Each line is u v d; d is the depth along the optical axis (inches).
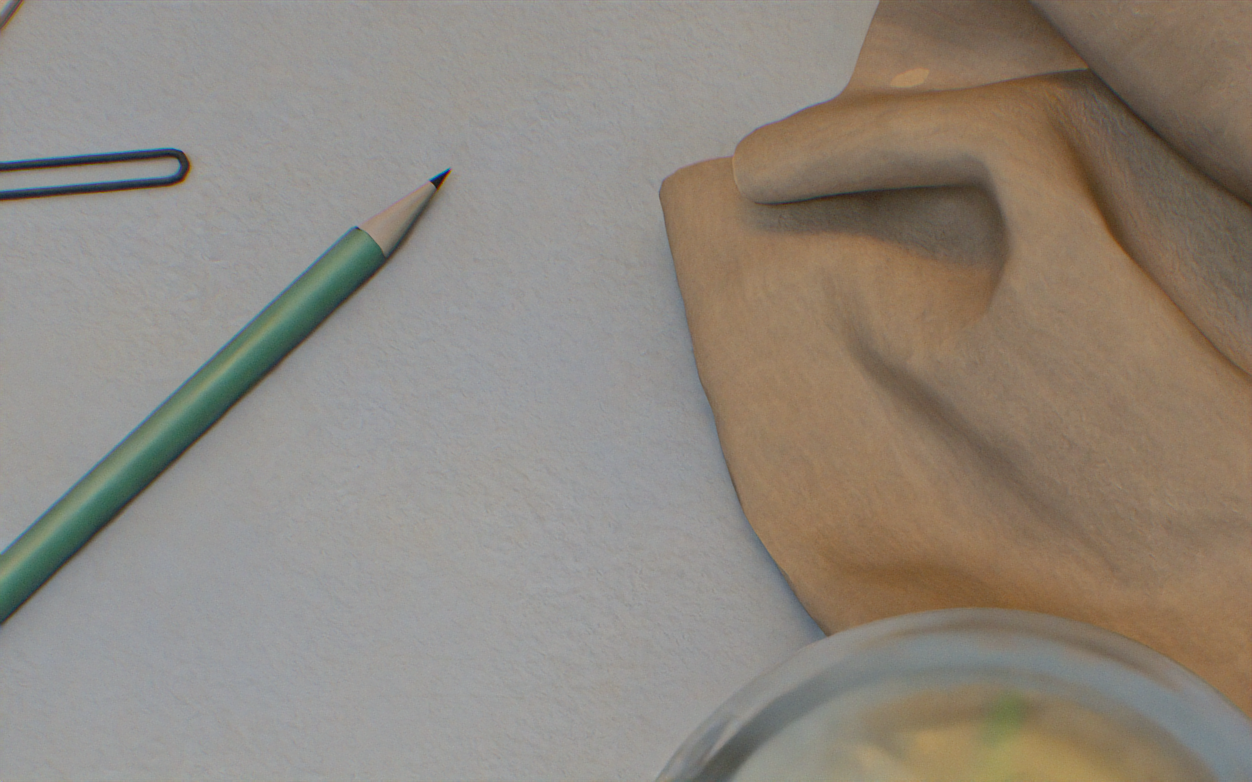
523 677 15.91
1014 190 14.99
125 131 18.01
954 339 15.39
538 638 16.02
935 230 16.34
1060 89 15.87
